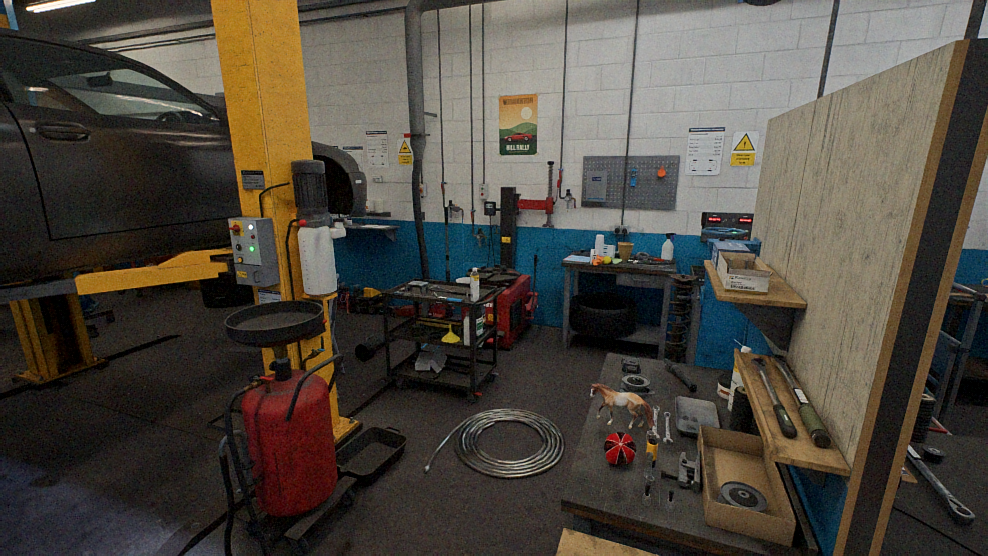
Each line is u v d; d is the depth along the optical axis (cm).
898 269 83.6
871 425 90.9
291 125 242.5
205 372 393.0
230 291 565.6
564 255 475.6
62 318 382.3
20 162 188.1
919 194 79.5
